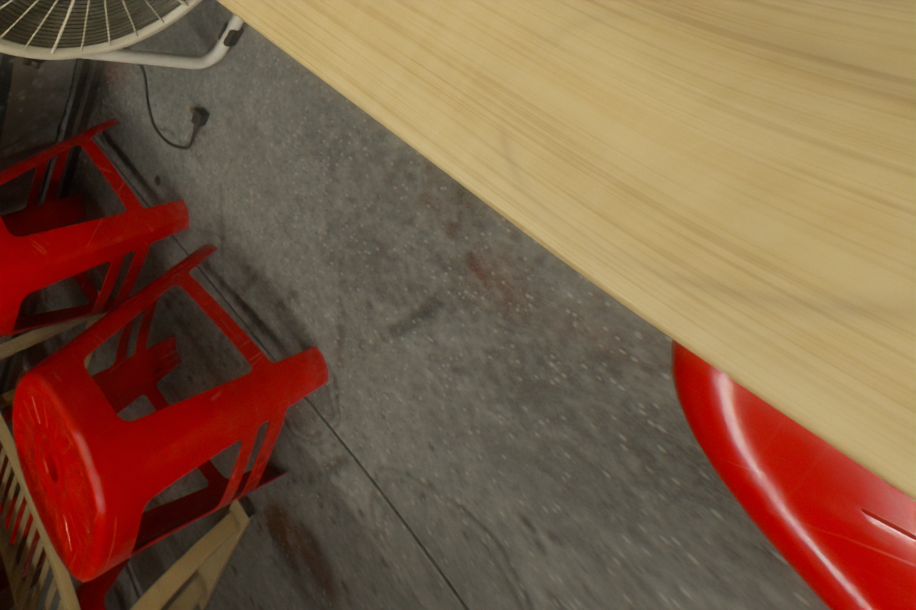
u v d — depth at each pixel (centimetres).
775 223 13.6
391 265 104.8
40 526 128.7
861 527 37.9
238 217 131.7
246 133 127.4
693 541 82.6
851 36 12.8
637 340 80.6
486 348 93.9
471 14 17.3
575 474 88.6
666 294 14.9
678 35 14.0
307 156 116.0
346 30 20.4
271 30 22.8
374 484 112.6
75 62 177.3
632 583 87.8
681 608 85.4
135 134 157.3
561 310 85.7
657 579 86.0
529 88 16.3
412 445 105.4
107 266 173.7
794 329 13.9
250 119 126.1
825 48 12.9
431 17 18.2
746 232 13.9
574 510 89.8
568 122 15.7
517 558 96.5
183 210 143.8
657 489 83.2
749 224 13.8
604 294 81.9
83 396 105.2
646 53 14.4
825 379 13.9
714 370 38.8
